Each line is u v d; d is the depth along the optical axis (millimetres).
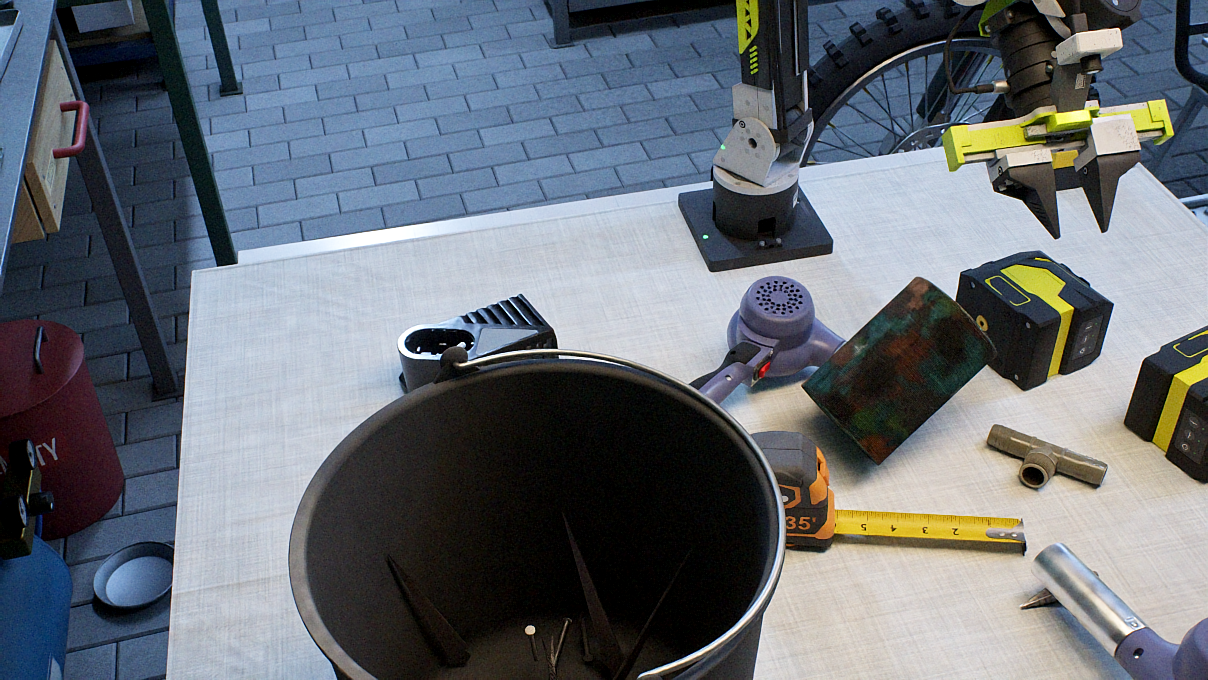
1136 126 1065
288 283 1410
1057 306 1196
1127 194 1480
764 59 1276
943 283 1364
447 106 3545
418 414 858
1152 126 1066
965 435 1184
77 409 2244
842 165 1559
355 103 3590
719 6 3972
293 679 1003
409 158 3344
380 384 1272
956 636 1010
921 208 1475
